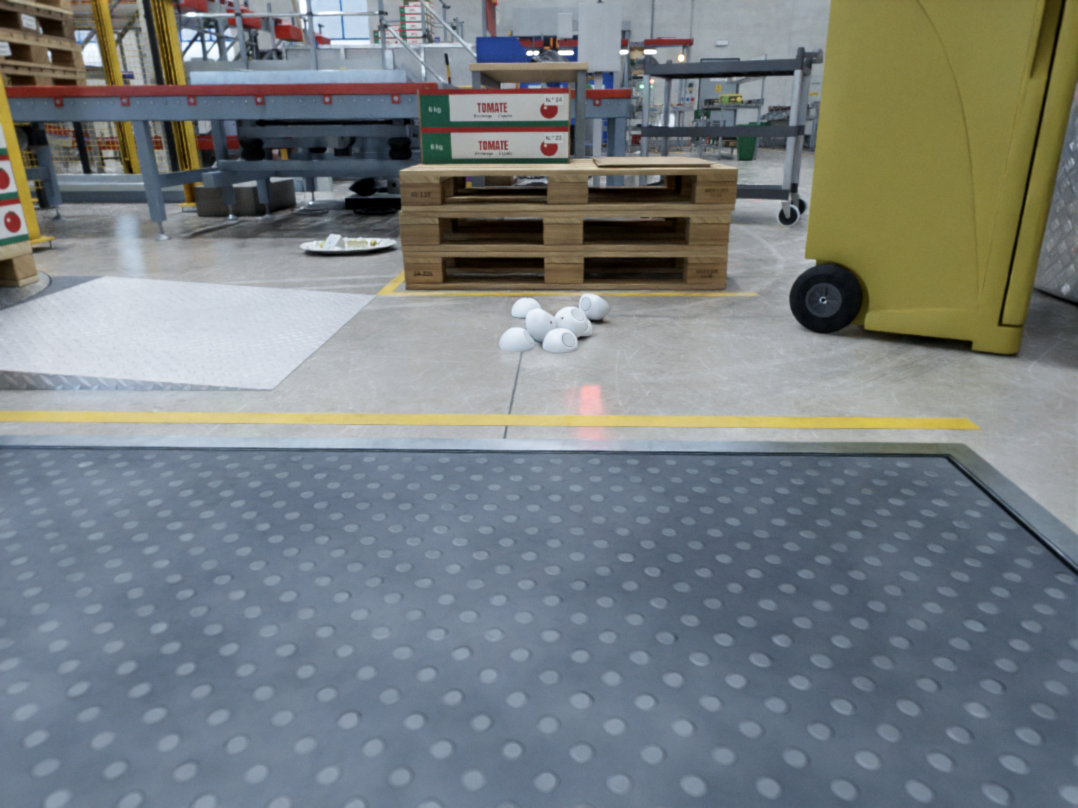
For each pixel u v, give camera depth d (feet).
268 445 4.633
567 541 3.553
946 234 6.294
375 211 16.458
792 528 3.652
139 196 19.470
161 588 3.216
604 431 4.817
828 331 6.964
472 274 9.878
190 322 7.134
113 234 13.800
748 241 12.431
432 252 8.818
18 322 6.783
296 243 12.585
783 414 5.075
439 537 3.596
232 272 10.137
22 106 12.301
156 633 2.931
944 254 6.348
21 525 3.733
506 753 2.360
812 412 5.106
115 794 2.225
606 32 17.710
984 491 4.052
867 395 5.414
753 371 5.954
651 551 3.465
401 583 3.238
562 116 9.347
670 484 4.105
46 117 12.350
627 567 3.342
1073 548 3.454
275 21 33.829
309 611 3.056
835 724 2.463
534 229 10.040
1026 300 6.058
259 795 2.218
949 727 2.447
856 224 6.643
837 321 6.866
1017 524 3.672
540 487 4.083
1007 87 5.719
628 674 2.694
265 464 4.385
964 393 5.439
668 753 2.355
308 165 13.386
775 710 2.524
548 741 2.404
